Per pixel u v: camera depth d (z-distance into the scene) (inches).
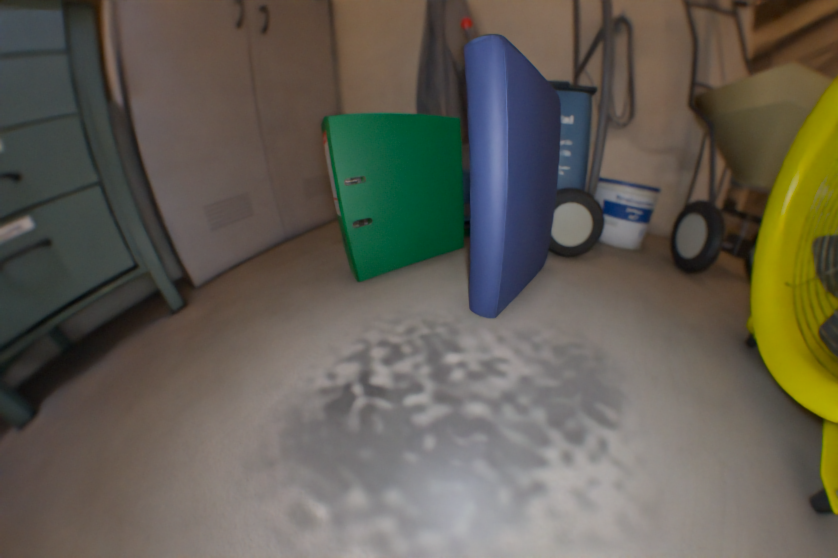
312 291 16.09
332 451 5.95
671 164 18.91
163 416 5.55
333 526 3.83
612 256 18.16
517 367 8.80
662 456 3.96
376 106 33.06
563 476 4.64
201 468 4.29
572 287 13.88
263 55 17.32
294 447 5.90
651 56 12.65
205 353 9.81
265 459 5.31
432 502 4.59
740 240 9.41
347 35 25.88
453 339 10.74
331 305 14.16
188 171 15.22
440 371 9.04
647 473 3.75
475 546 3.42
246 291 17.16
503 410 7.13
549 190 12.52
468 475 5.23
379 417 7.22
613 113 17.88
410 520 4.14
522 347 9.77
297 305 14.41
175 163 13.50
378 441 6.38
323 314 13.28
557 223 17.08
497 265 10.12
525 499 4.32
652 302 11.17
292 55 21.12
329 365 9.55
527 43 19.25
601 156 13.46
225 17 10.09
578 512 3.60
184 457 4.38
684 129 15.48
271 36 16.66
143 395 6.12
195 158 15.50
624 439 5.00
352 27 24.64
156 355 9.08
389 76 29.03
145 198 17.27
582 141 14.39
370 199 14.47
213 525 2.84
